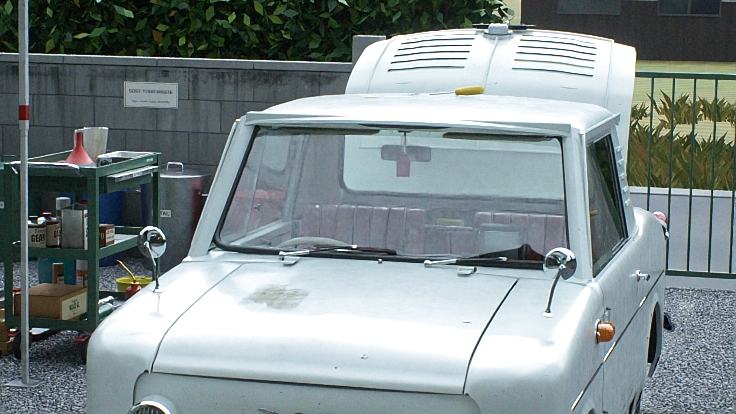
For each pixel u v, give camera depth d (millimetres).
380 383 4464
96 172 7709
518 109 5576
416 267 5181
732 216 9996
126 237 8399
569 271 4757
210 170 10704
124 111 10802
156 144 10773
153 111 10755
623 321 5599
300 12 16973
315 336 4604
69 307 7949
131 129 10808
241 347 4613
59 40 17780
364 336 4600
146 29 17428
